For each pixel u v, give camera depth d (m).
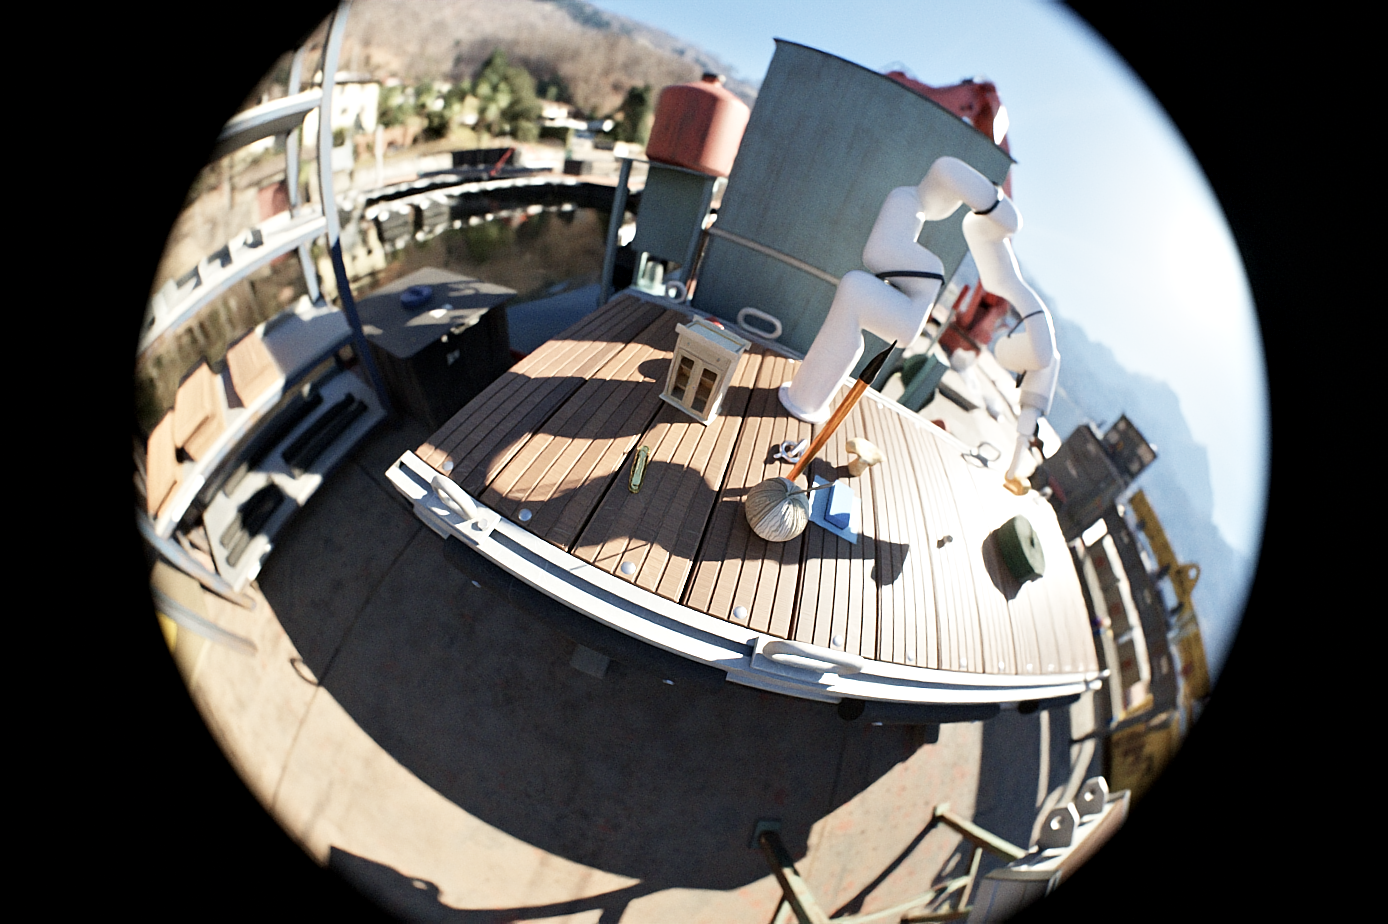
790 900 0.185
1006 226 0.308
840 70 0.419
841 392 0.791
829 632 0.355
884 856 0.336
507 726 0.512
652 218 1.001
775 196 0.733
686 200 0.929
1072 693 0.300
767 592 0.375
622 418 0.509
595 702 0.634
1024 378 0.437
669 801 0.483
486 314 1.015
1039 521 0.726
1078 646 0.382
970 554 0.518
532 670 0.639
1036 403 0.406
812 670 0.299
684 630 0.328
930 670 0.329
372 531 0.679
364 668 0.421
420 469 0.335
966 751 0.608
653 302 0.835
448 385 0.965
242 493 0.351
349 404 0.774
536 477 0.393
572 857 0.299
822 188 0.677
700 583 0.362
